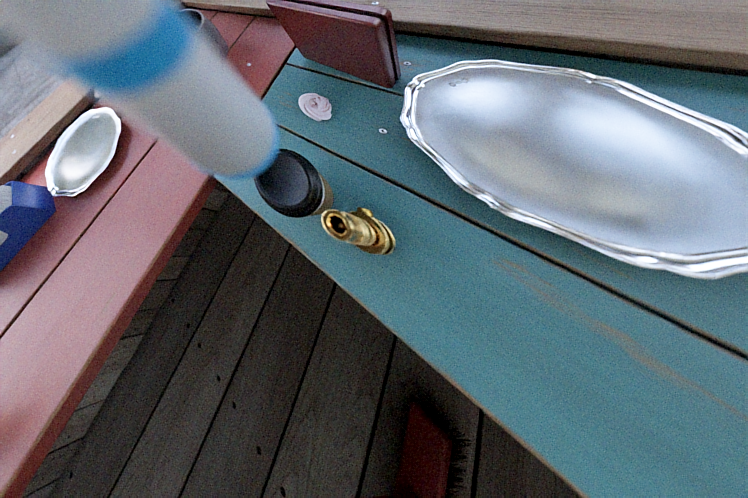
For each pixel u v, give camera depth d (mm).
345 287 230
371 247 211
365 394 595
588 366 160
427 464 467
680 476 131
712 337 151
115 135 505
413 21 357
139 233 352
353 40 282
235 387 689
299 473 562
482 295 195
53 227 426
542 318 178
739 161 180
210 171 81
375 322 663
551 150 226
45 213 440
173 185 383
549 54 289
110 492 659
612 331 164
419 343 193
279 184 241
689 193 180
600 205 193
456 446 490
